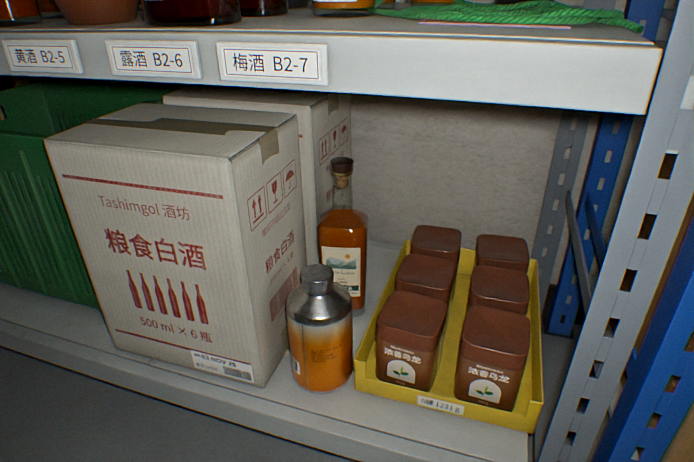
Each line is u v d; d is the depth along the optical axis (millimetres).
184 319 627
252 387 651
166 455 706
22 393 812
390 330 598
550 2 495
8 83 1086
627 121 707
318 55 352
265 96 717
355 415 607
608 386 412
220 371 658
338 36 346
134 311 656
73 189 573
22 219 745
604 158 744
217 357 644
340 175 678
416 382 623
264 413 614
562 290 881
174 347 666
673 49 278
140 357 704
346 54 350
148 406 789
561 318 962
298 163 655
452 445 565
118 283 637
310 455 706
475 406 583
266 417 616
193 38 385
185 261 572
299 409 621
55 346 726
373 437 578
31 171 680
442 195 932
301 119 676
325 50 349
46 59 441
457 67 329
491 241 784
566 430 453
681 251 365
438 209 949
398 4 683
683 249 362
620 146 727
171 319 637
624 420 430
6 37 452
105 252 613
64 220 708
